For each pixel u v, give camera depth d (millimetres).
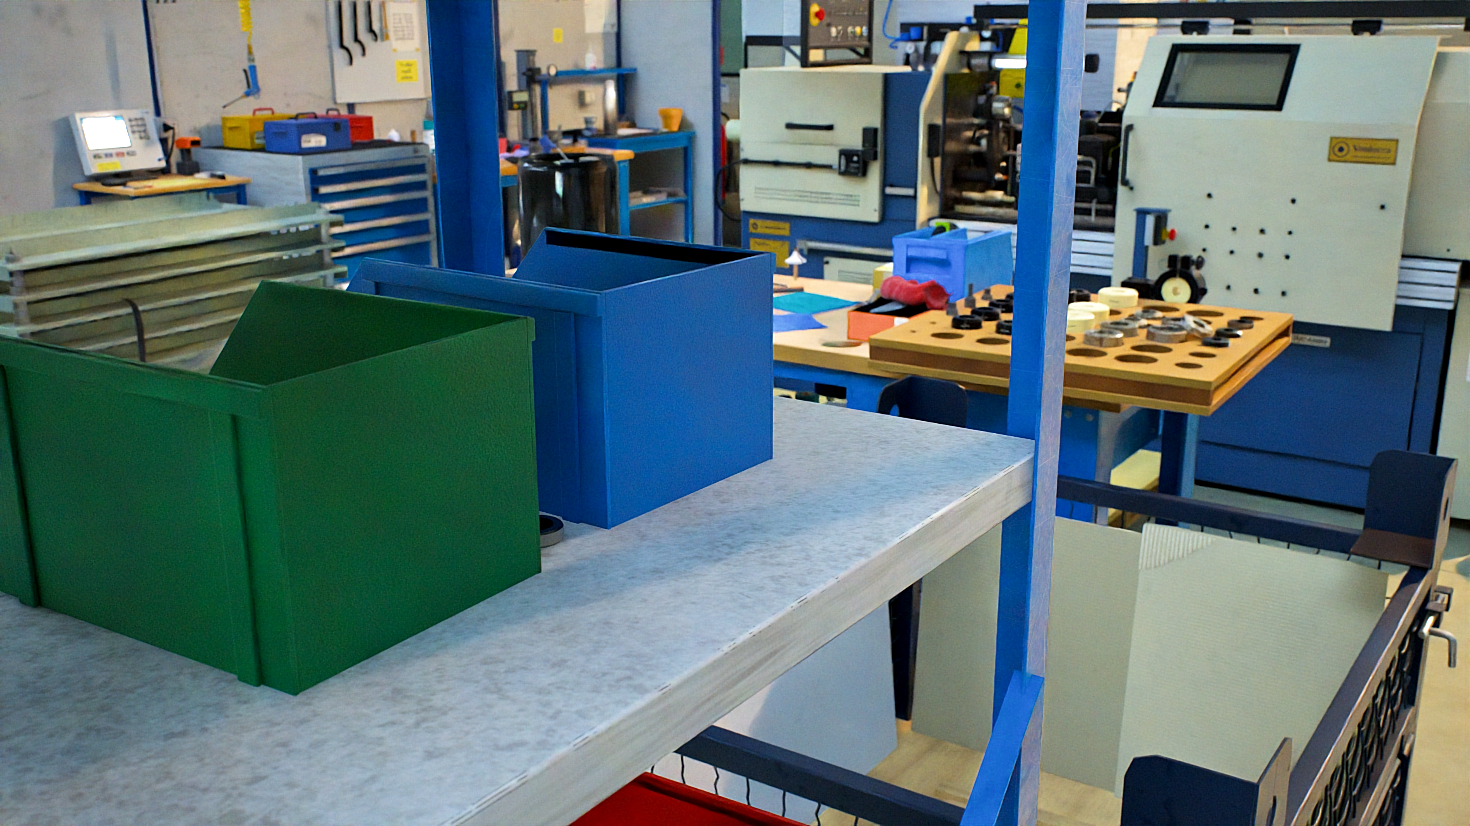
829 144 5442
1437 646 3705
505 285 728
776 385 5869
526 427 647
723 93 9506
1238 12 4733
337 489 554
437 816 467
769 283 811
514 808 490
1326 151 4333
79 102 5738
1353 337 4531
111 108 5856
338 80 6772
